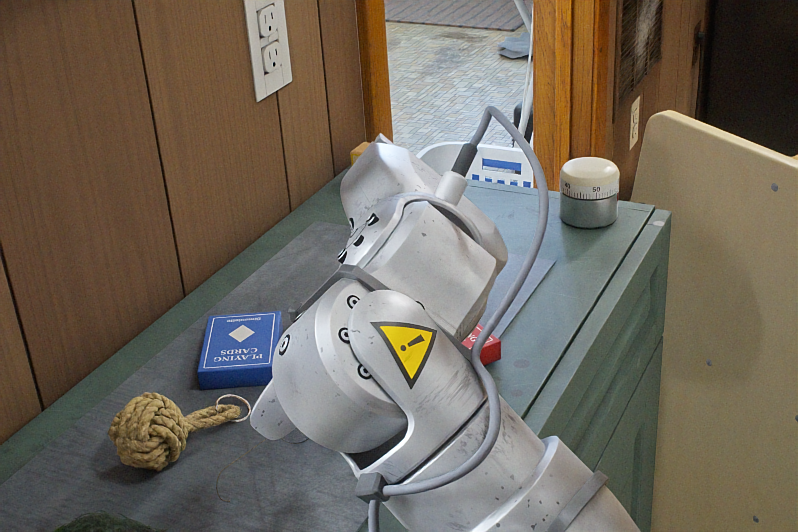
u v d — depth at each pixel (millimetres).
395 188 479
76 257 931
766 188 1165
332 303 385
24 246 874
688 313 1338
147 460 812
